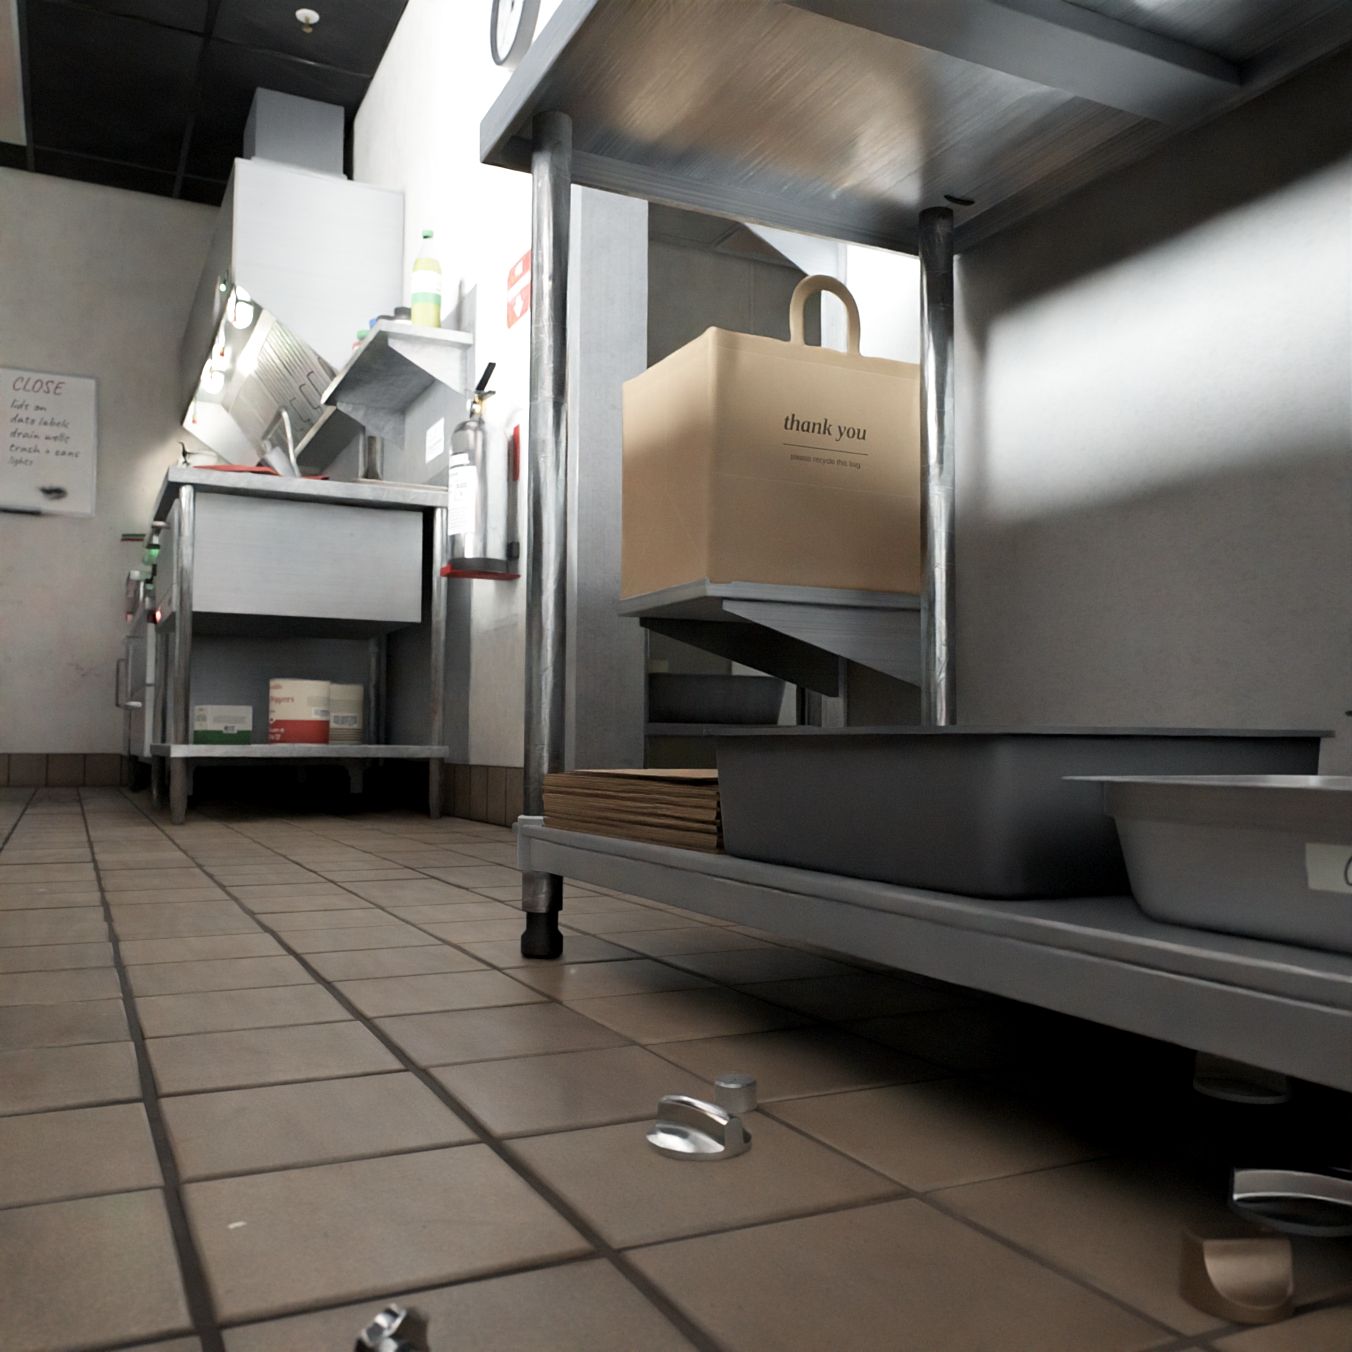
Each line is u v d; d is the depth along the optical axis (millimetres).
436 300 3467
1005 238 1487
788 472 1465
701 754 4719
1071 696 1366
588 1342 435
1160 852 541
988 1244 522
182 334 5892
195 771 5817
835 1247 517
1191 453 1230
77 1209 551
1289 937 492
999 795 626
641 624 1633
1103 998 530
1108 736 655
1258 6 1064
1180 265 1249
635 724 2743
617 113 1252
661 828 968
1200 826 520
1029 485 1437
